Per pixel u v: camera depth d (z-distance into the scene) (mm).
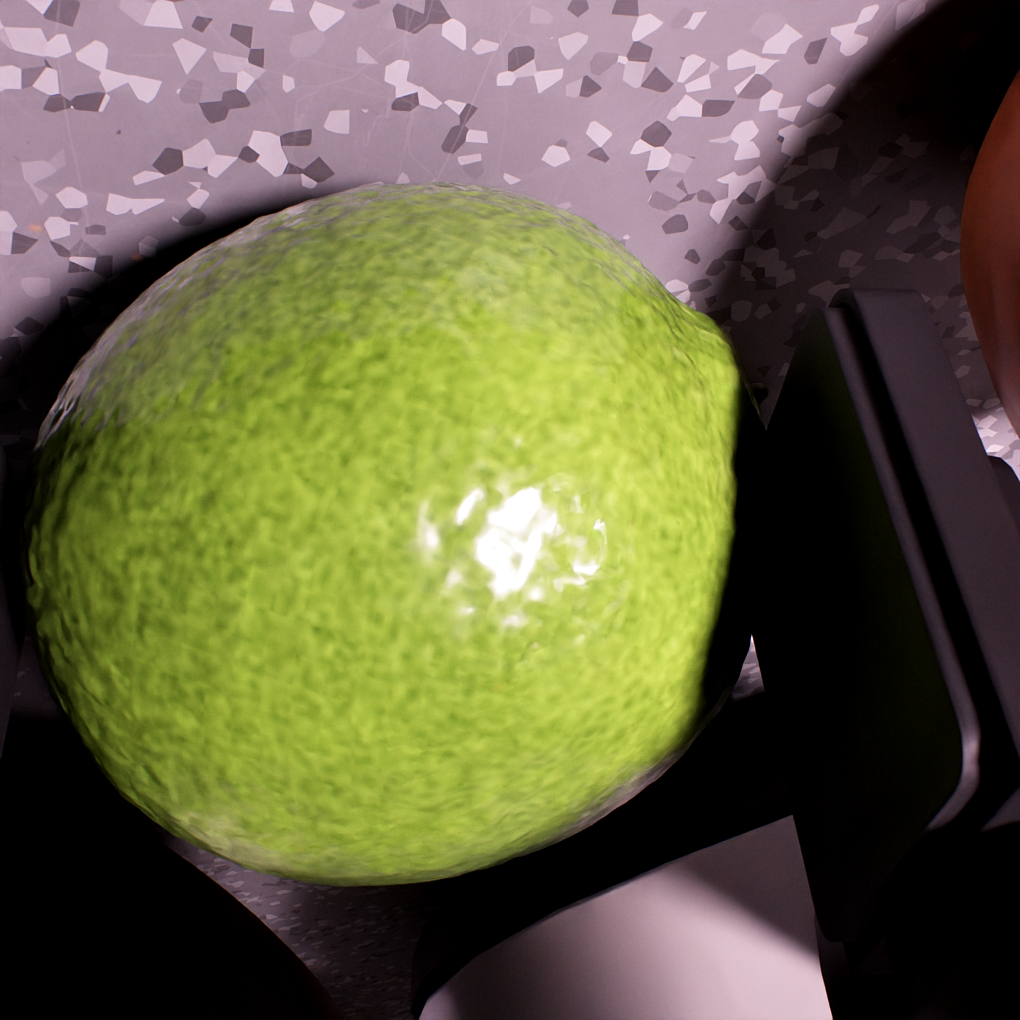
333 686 77
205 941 152
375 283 80
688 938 194
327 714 78
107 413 83
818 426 89
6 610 95
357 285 81
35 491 88
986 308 102
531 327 80
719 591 87
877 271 133
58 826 158
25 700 167
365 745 79
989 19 109
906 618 75
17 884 139
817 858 91
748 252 127
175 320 84
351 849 87
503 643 77
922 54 111
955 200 127
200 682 79
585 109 108
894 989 119
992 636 70
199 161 103
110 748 86
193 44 95
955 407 81
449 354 78
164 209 106
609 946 201
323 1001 169
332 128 103
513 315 80
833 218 125
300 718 78
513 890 218
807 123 114
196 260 90
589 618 79
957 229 131
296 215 90
